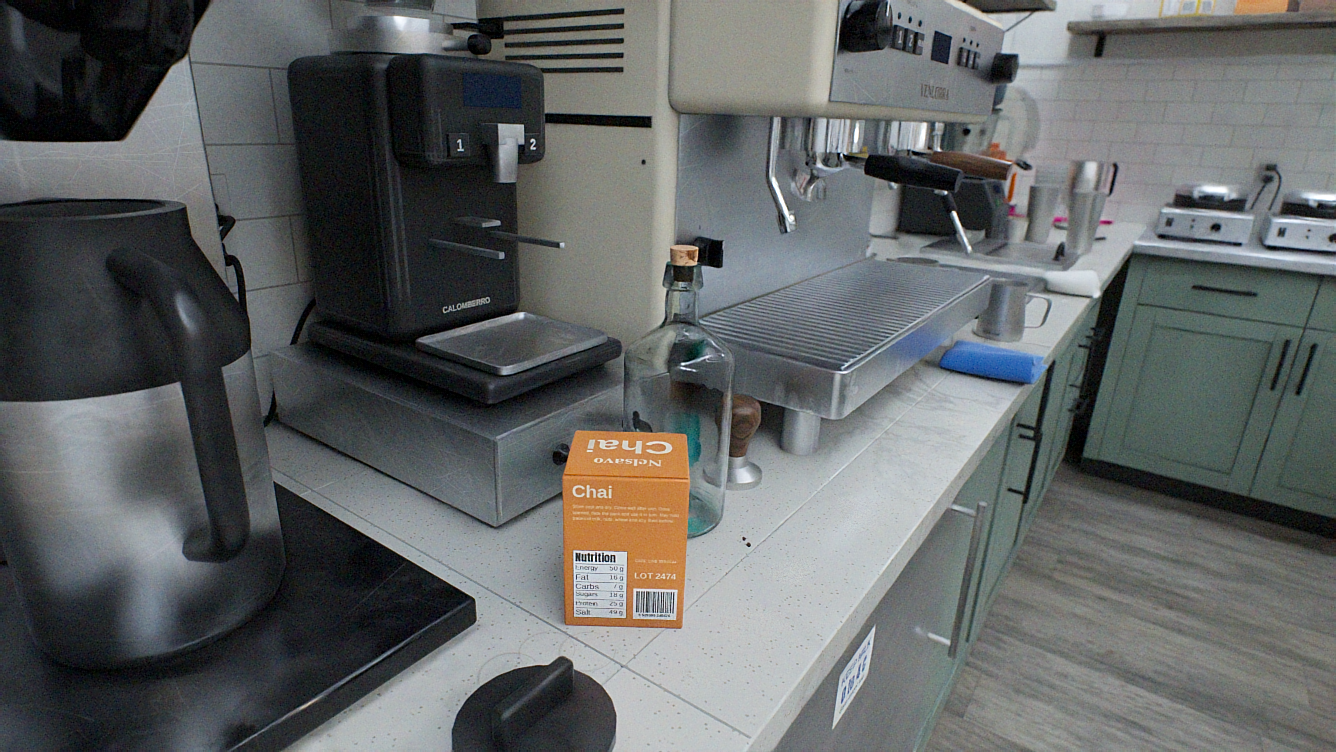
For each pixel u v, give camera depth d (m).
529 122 0.713
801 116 0.683
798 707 0.490
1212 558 2.282
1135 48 2.781
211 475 0.364
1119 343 2.568
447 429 0.632
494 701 0.418
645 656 0.494
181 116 0.542
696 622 0.529
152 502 0.396
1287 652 1.877
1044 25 2.933
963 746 1.560
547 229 0.893
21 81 0.336
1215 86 2.665
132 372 0.373
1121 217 2.936
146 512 0.396
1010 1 2.508
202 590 0.427
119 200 0.436
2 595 0.481
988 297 1.190
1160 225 2.494
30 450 0.368
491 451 0.603
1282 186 2.626
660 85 0.750
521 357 0.696
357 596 0.492
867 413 0.920
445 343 0.730
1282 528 2.470
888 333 0.848
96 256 0.368
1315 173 2.566
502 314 0.820
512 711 0.383
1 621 0.458
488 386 0.636
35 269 0.357
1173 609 2.032
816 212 1.091
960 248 2.062
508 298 0.817
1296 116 2.558
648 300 0.828
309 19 0.779
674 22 0.722
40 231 0.355
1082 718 1.645
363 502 0.675
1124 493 2.673
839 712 0.758
